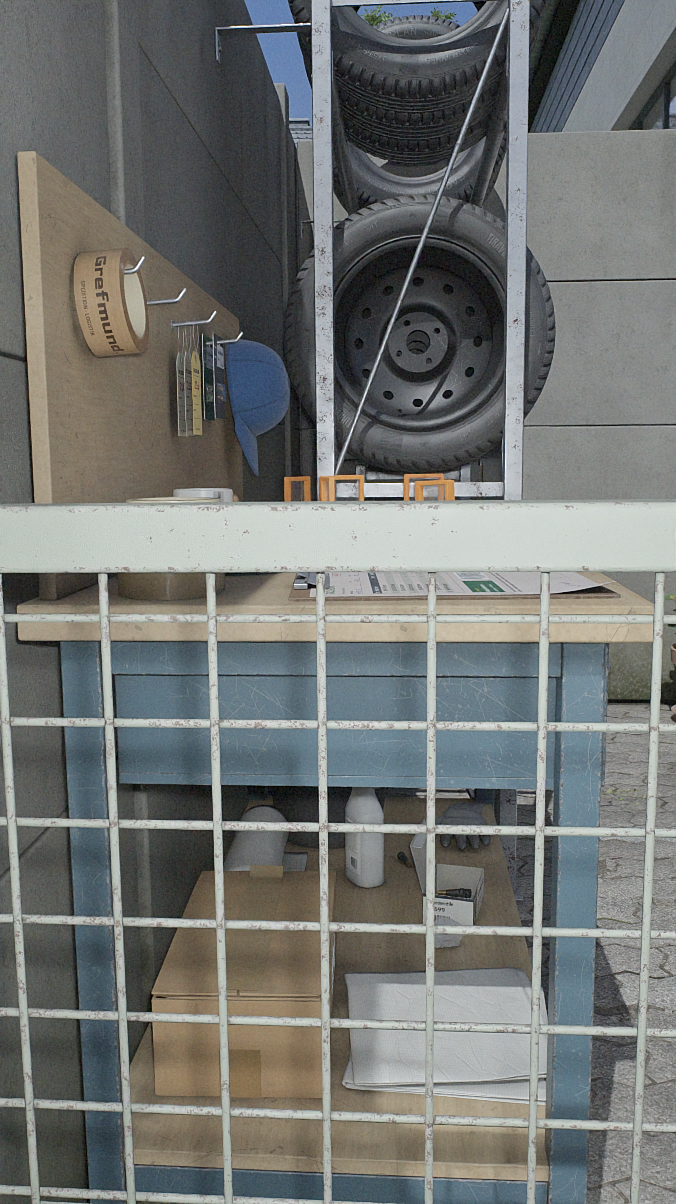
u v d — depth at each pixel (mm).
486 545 424
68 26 1230
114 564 437
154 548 435
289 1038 1128
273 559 432
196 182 1993
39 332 932
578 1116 1006
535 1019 466
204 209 2073
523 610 906
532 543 423
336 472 2138
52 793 1180
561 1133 1010
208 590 448
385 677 1004
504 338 2087
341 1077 1176
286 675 1011
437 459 2160
